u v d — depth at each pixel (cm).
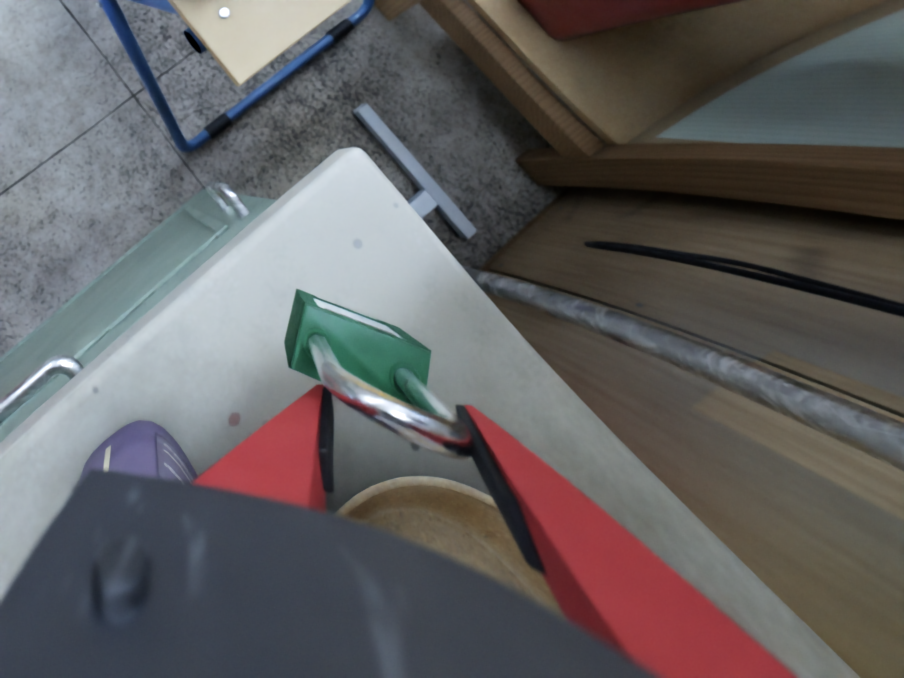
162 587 5.9
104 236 110.5
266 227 26.1
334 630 5.6
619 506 24.6
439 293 25.8
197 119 117.5
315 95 120.6
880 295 75.4
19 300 106.7
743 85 100.6
